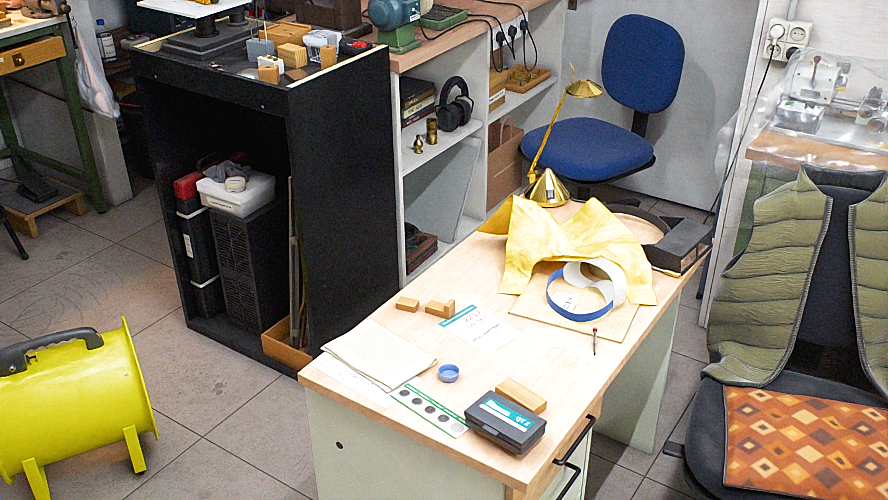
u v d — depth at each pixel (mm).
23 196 3670
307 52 2522
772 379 2026
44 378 2218
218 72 2296
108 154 3715
